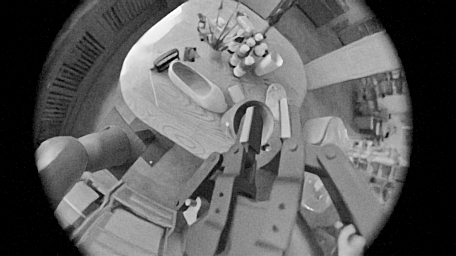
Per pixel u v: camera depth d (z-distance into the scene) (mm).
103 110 952
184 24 485
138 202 974
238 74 519
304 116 1711
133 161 533
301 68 711
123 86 426
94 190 778
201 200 75
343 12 1083
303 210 1898
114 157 412
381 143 2729
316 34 1929
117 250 416
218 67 546
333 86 2056
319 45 1933
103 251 323
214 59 527
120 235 560
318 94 1839
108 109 972
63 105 625
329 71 1168
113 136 431
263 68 516
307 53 1764
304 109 1709
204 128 539
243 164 68
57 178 102
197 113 528
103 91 938
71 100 671
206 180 77
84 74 753
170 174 1194
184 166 1235
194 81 517
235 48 504
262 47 436
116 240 490
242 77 582
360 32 1607
